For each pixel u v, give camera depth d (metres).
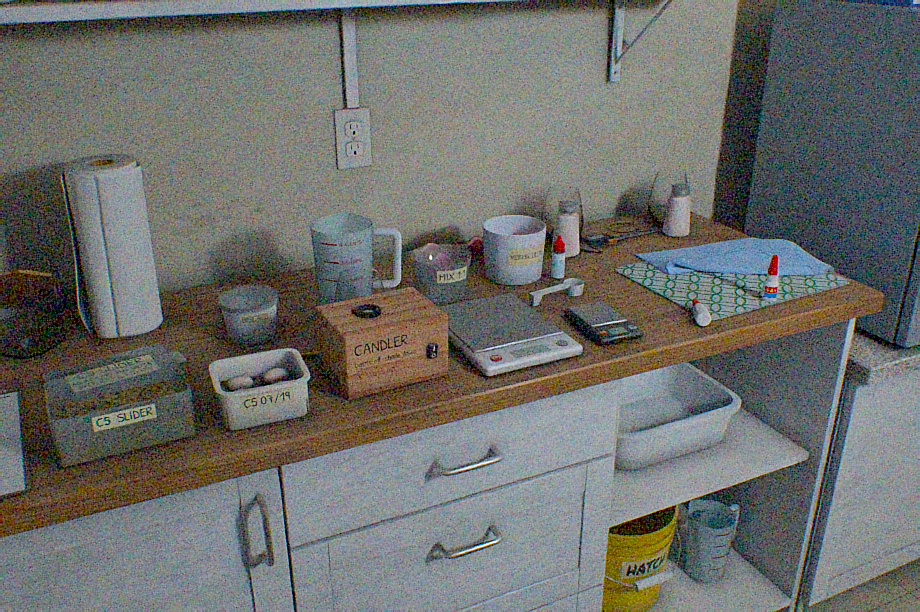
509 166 1.794
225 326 1.412
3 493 0.987
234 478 1.112
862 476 1.783
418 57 1.616
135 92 1.422
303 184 1.611
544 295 1.528
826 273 1.614
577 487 1.406
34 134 1.378
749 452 1.752
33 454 1.069
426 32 1.605
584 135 1.847
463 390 1.216
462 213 1.787
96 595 1.092
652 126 1.919
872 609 2.006
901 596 2.044
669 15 1.828
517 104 1.747
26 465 1.041
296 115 1.556
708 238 1.805
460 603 1.394
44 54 1.342
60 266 1.473
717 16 1.884
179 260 1.561
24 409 1.165
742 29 1.928
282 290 1.552
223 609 1.188
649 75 1.863
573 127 1.827
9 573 1.028
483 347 1.287
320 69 1.543
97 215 1.286
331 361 1.224
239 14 1.447
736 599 1.879
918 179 1.553
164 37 1.409
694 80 1.922
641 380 1.929
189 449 1.079
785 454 1.745
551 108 1.786
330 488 1.192
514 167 1.800
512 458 1.323
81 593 1.081
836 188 1.725
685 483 1.656
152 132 1.457
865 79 1.617
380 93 1.610
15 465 1.039
